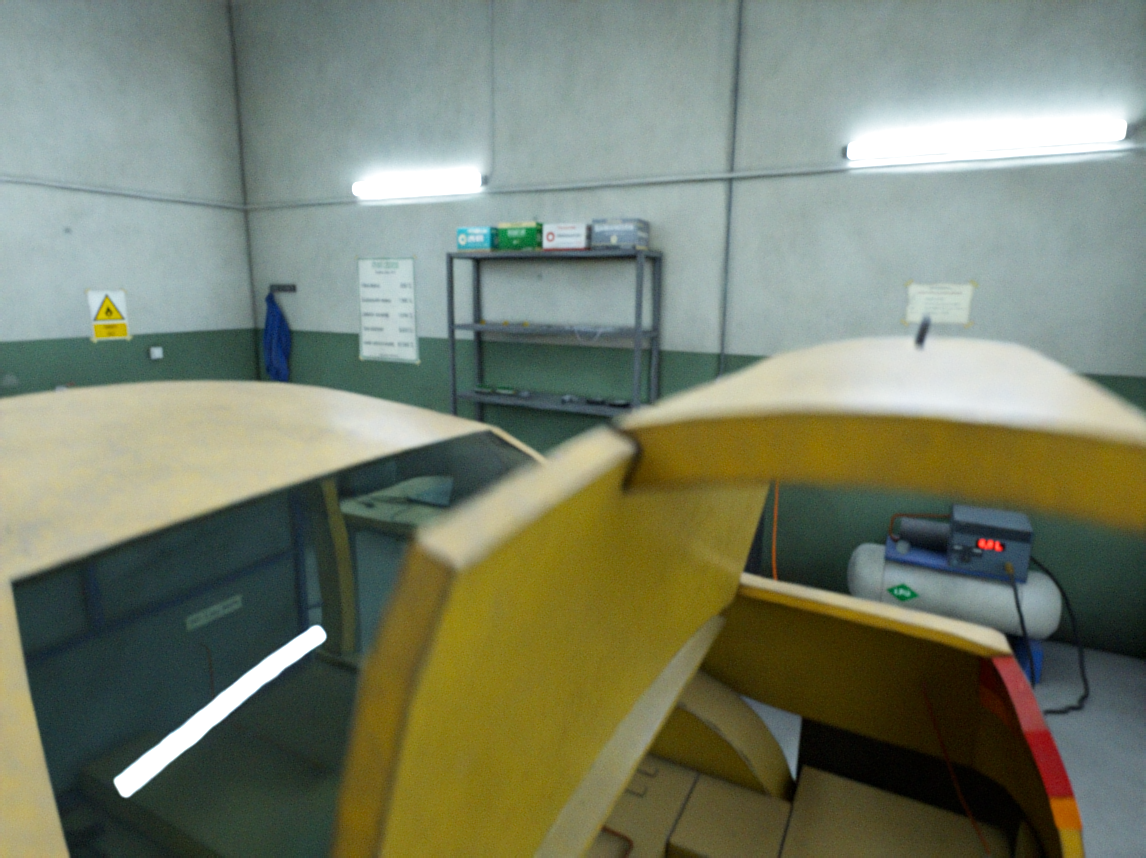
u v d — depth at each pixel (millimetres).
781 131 3675
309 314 5589
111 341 4887
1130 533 3249
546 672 639
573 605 628
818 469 506
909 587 3328
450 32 4529
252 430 1454
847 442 492
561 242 4078
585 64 4128
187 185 5269
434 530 395
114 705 1995
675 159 3968
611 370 4389
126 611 2000
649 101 3983
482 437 1881
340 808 416
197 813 1747
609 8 4002
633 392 3972
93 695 1939
